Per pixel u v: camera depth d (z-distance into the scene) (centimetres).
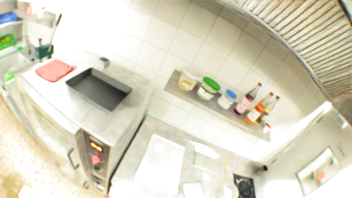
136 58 102.2
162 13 81.5
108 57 107.0
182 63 96.5
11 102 110.0
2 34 88.1
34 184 79.3
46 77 51.6
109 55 105.8
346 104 48.1
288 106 90.9
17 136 102.5
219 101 88.4
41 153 113.0
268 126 86.0
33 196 67.7
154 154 102.6
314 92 76.9
